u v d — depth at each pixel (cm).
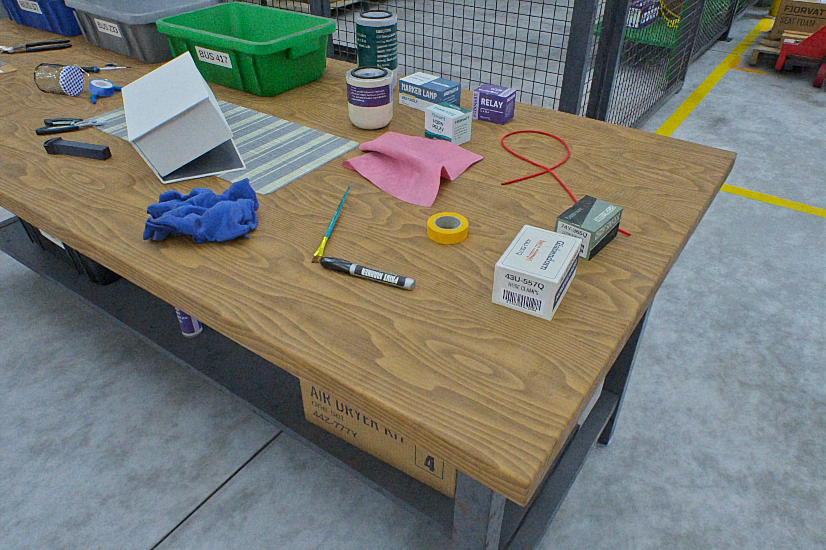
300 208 99.2
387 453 130.4
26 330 198.1
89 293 181.5
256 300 79.7
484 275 84.2
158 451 159.5
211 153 115.0
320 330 74.9
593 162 113.1
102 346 192.0
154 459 157.5
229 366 156.8
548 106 360.3
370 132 124.3
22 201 101.0
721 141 319.8
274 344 73.1
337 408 132.2
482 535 77.8
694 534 140.8
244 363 157.7
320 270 85.2
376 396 66.2
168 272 84.7
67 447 160.5
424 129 125.6
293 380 152.8
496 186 105.4
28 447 160.5
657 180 107.3
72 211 98.3
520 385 67.5
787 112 353.0
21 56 166.1
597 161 113.5
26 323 200.9
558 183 106.3
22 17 189.9
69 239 95.4
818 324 200.9
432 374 68.9
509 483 58.9
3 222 214.5
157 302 178.1
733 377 181.3
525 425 63.0
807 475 153.7
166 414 169.6
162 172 105.8
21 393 175.9
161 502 147.4
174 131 102.9
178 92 106.9
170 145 103.9
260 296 80.4
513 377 68.5
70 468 155.2
